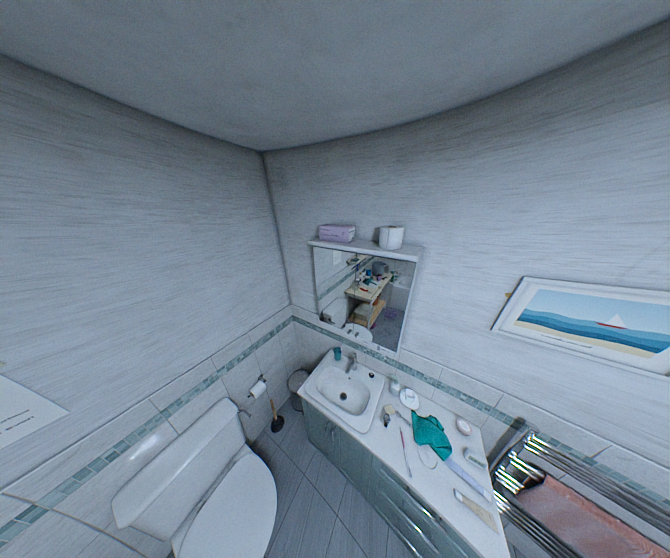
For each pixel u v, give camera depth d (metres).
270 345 1.608
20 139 0.641
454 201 0.739
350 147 0.859
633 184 0.577
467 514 0.887
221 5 0.339
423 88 0.522
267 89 0.513
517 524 1.191
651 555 0.877
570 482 1.013
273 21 0.348
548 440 0.971
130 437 0.988
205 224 0.975
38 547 0.916
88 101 0.700
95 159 0.715
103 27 0.432
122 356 0.872
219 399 1.317
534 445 0.920
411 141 0.736
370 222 0.953
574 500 0.932
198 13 0.357
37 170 0.658
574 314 0.717
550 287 0.711
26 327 0.705
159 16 0.378
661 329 0.661
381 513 1.332
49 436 0.819
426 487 0.931
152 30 0.407
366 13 0.334
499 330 0.843
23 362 0.724
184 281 0.960
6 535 0.845
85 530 1.002
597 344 0.730
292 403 1.947
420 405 1.221
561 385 0.846
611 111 0.553
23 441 0.786
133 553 1.209
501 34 0.411
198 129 0.857
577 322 0.724
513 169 0.641
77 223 0.711
